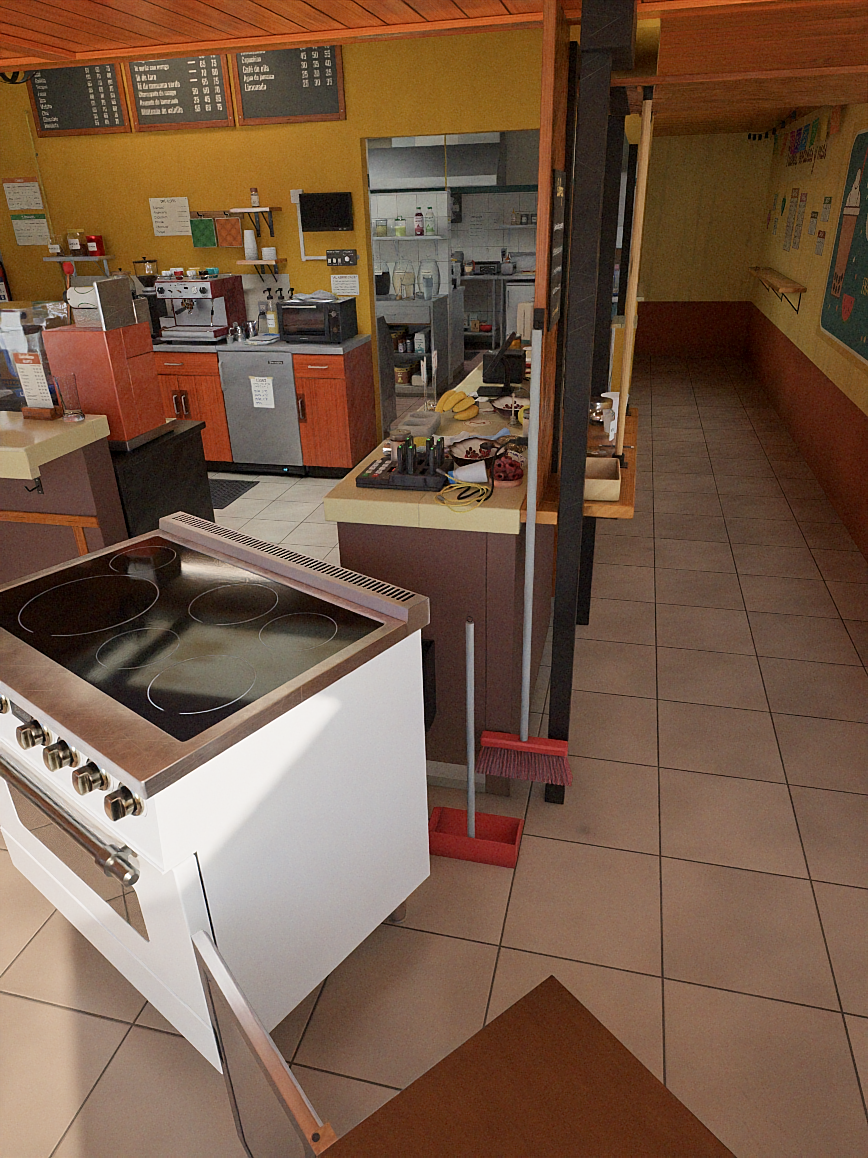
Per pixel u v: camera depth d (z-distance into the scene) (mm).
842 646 3217
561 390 2183
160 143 5213
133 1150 1559
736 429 6252
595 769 2564
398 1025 1782
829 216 5381
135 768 1219
